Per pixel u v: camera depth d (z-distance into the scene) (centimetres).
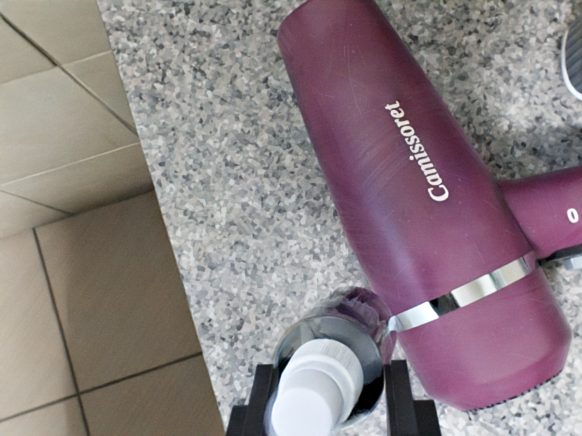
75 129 85.8
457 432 40.3
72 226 128.3
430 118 35.4
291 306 41.5
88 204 123.7
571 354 40.5
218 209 42.3
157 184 42.7
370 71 35.6
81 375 125.3
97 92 76.8
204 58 43.4
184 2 43.8
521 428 40.2
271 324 41.4
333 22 36.3
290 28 37.4
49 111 78.0
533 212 36.6
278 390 22.7
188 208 42.4
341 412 21.3
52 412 124.9
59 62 67.3
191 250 42.1
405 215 34.2
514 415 40.3
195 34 43.6
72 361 125.7
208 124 42.9
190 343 125.1
